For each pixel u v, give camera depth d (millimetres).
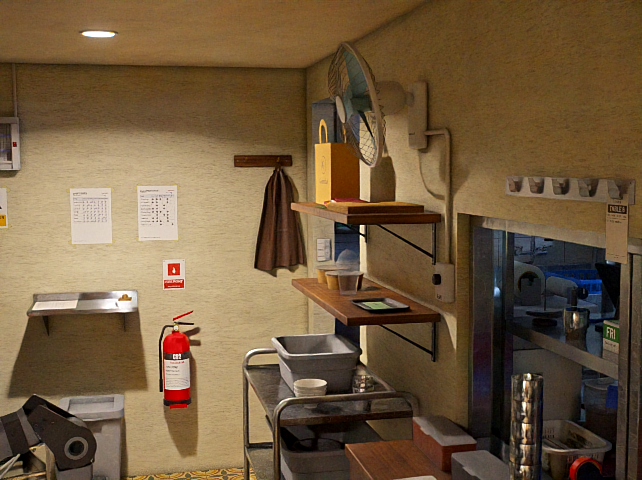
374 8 2967
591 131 1860
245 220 4811
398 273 3235
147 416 4785
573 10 1922
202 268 4782
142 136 4651
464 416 2699
